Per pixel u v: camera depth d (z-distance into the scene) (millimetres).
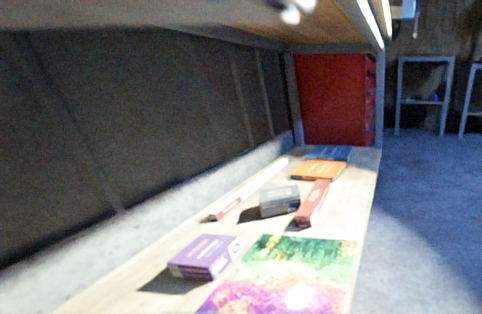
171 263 571
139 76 678
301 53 1470
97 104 593
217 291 551
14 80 462
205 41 914
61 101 521
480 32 2570
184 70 830
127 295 544
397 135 2780
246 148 1204
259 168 1305
